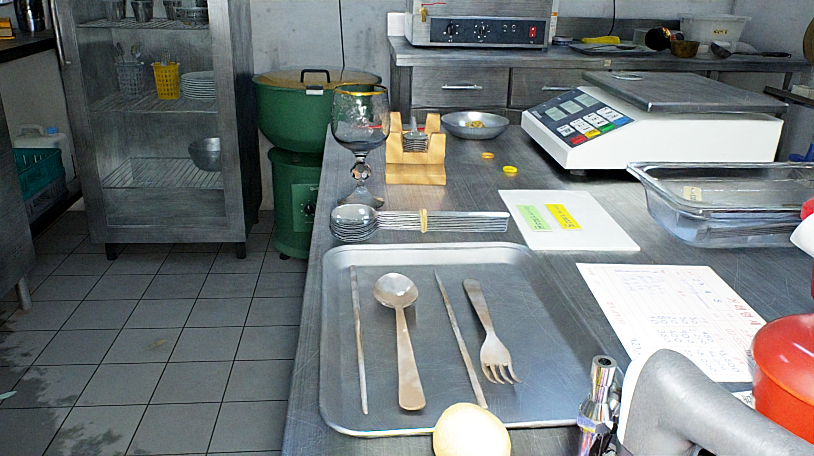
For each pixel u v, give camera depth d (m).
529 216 0.811
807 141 2.476
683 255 0.725
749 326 0.582
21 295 2.175
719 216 0.845
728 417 0.297
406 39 2.736
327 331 0.527
